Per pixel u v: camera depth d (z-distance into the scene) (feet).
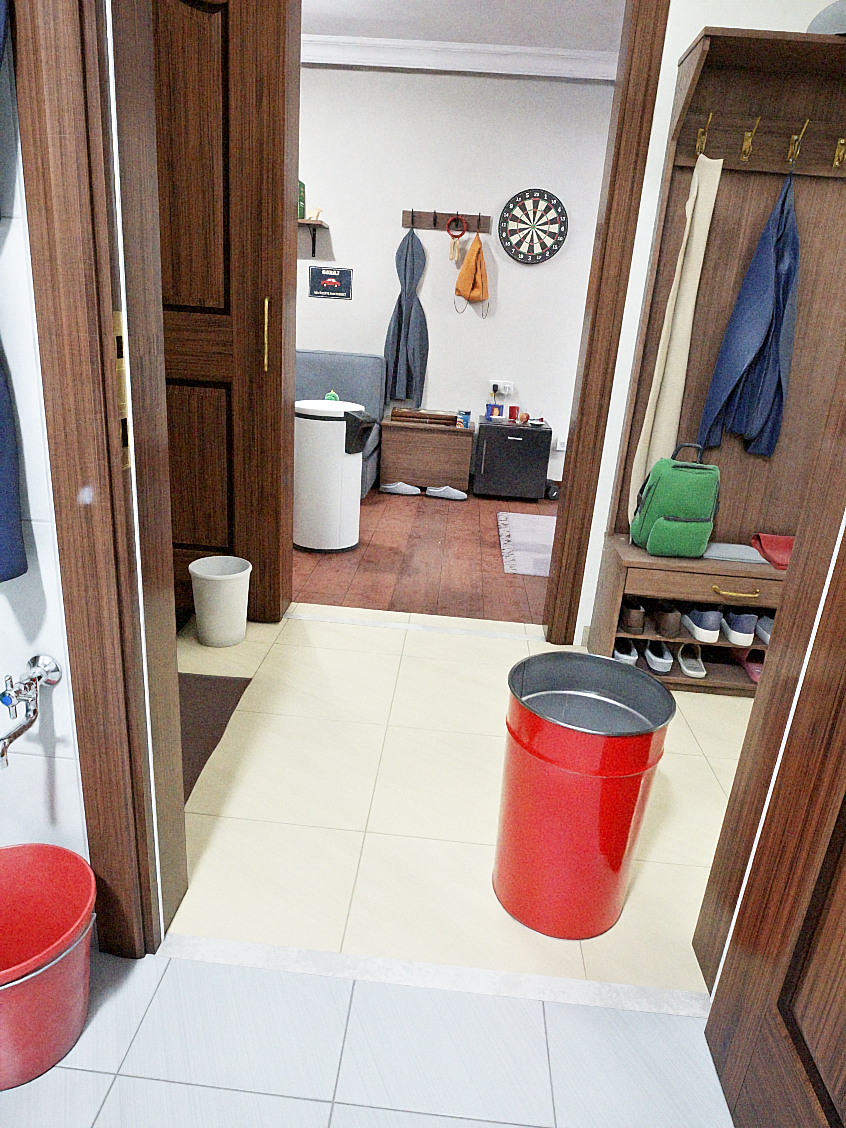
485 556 11.766
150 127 3.197
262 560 8.390
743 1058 3.412
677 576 7.240
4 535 3.138
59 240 2.892
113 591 3.393
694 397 7.609
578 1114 3.475
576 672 4.899
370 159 14.996
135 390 3.294
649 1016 4.010
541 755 4.135
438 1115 3.433
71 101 2.725
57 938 3.927
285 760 6.073
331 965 4.183
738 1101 3.419
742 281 7.215
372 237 15.481
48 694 3.644
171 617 3.978
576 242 15.227
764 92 6.679
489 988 4.110
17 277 2.994
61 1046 3.502
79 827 3.905
